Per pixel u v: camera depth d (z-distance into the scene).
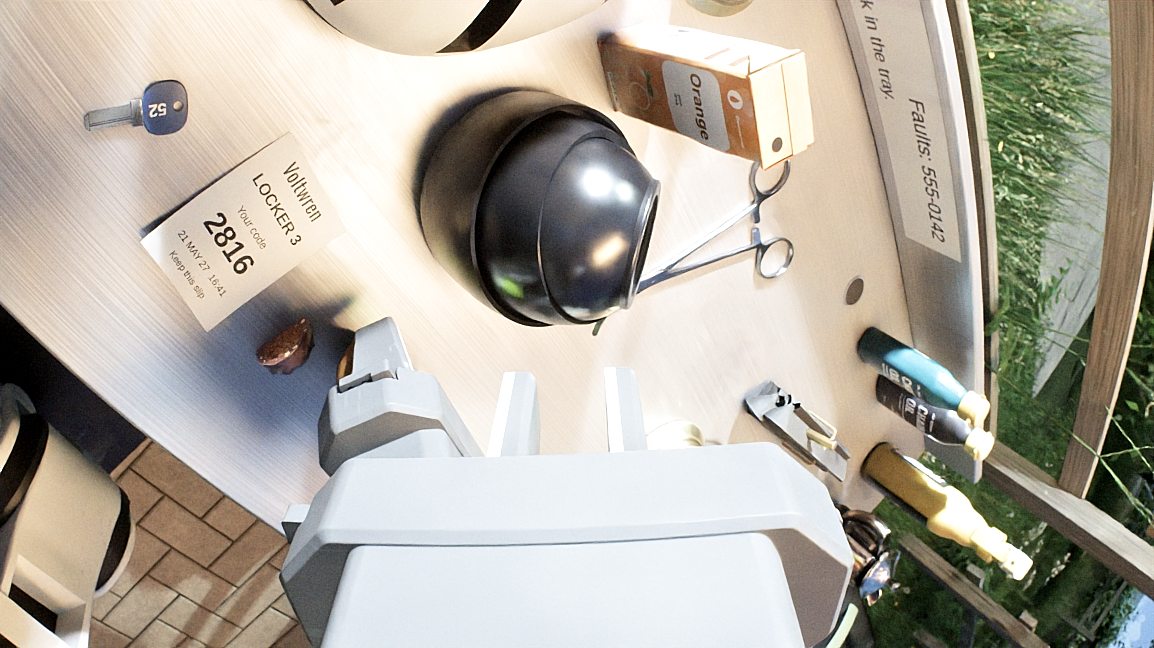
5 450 0.474
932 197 0.510
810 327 0.579
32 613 0.463
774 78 0.286
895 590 0.656
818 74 0.463
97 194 0.262
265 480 0.370
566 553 0.127
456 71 0.334
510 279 0.308
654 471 0.142
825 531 0.133
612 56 0.361
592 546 0.128
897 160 0.515
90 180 0.258
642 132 0.408
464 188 0.309
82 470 0.551
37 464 0.494
